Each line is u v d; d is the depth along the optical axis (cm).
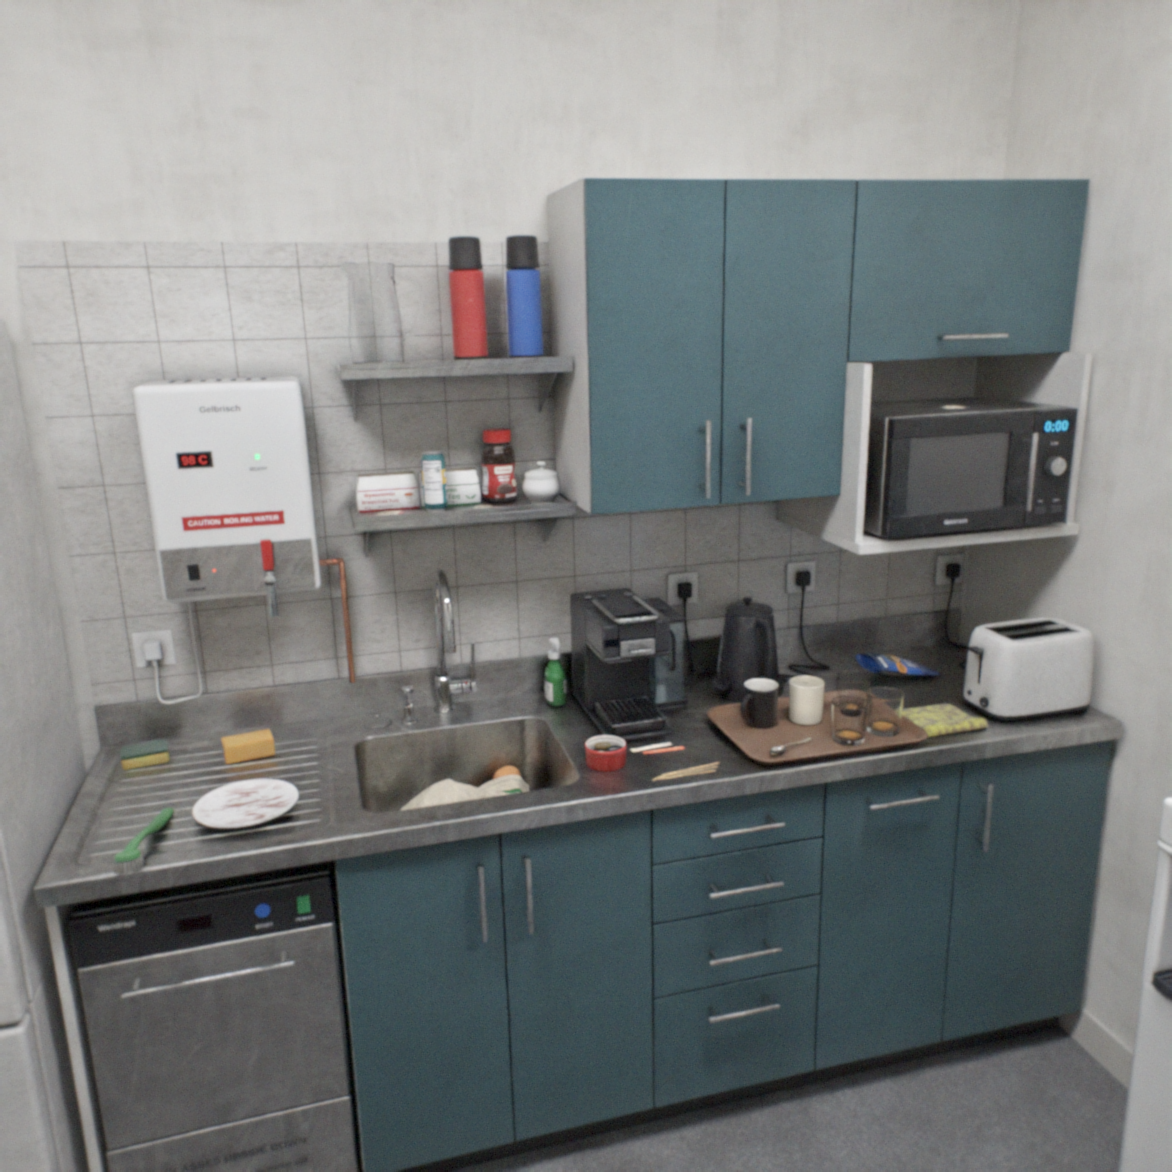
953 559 280.8
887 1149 228.0
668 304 208.5
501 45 218.0
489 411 236.4
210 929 189.6
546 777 241.5
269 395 204.2
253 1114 201.9
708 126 234.1
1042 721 233.1
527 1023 212.1
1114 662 235.7
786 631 272.4
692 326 211.1
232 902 189.4
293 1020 199.1
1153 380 217.8
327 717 243.9
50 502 217.0
